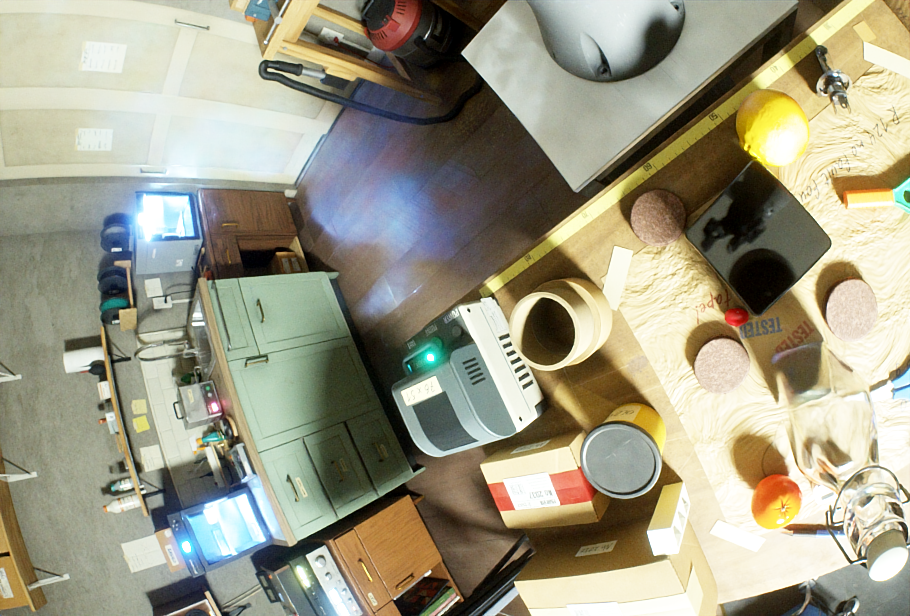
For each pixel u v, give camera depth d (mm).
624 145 485
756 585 304
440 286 1752
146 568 1163
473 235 1600
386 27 1255
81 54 930
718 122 323
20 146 1030
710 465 360
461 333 471
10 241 1280
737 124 276
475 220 1585
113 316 1570
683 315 377
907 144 176
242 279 1789
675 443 390
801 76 248
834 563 234
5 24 540
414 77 1564
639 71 442
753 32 328
